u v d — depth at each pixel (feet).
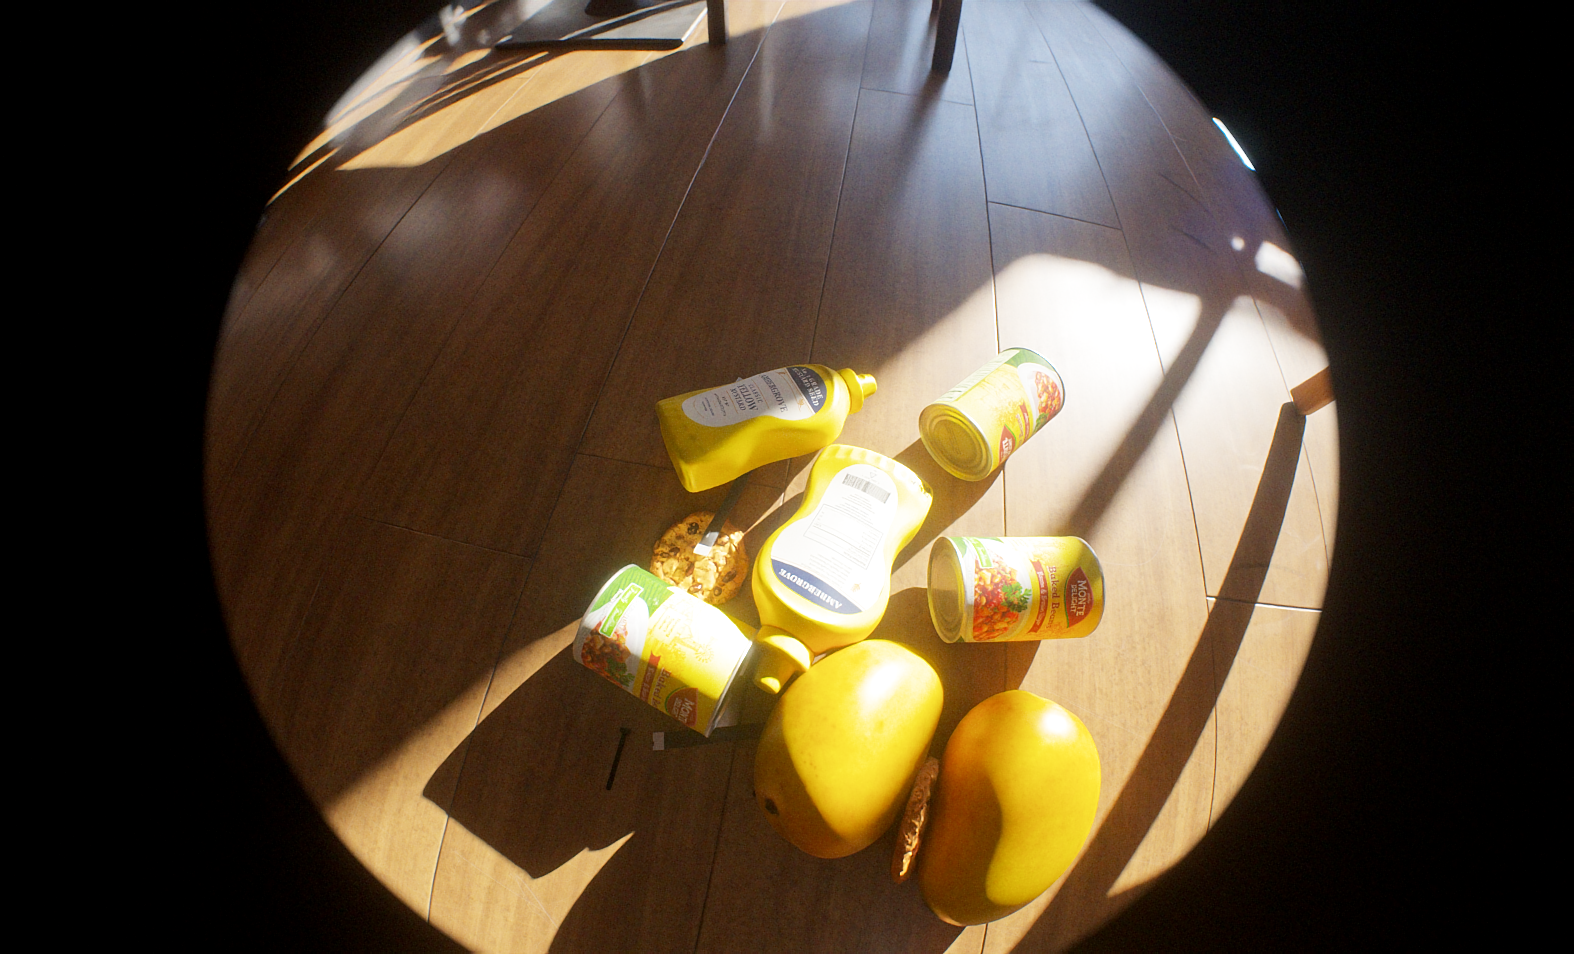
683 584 1.245
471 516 1.350
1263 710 1.110
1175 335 1.704
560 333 1.649
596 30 2.750
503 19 3.093
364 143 2.308
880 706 0.896
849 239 1.877
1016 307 1.734
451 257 1.831
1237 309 1.792
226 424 1.483
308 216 2.020
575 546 1.317
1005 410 1.242
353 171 2.176
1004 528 1.359
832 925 0.941
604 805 1.044
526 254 1.831
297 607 1.213
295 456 1.427
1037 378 1.286
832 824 0.804
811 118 2.290
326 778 1.019
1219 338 1.710
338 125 2.478
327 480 1.391
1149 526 1.360
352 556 1.287
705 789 1.066
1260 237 2.062
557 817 1.028
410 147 2.239
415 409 1.509
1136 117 2.512
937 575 1.222
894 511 1.167
